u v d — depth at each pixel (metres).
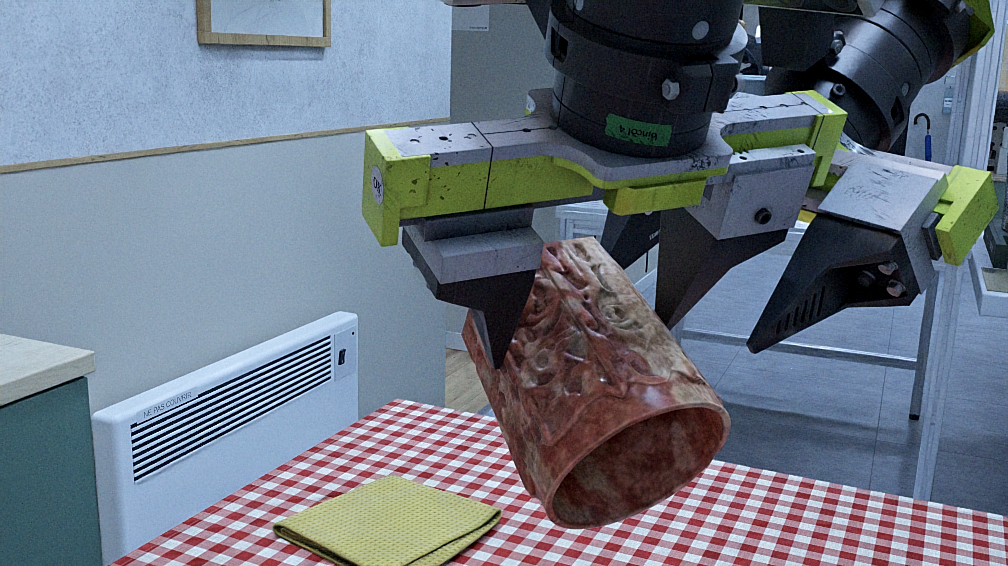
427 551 0.789
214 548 0.805
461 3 0.367
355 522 0.835
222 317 2.027
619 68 0.304
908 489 2.917
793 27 0.418
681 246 0.396
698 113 0.324
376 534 0.815
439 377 3.045
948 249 0.380
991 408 3.636
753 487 0.954
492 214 0.334
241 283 2.073
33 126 1.535
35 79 1.528
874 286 0.399
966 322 4.861
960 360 4.224
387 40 2.511
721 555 0.821
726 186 0.364
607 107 0.318
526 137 0.328
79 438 1.170
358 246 2.499
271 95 2.092
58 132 1.582
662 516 0.888
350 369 2.364
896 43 0.439
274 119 2.112
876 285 0.399
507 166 0.326
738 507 0.911
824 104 0.382
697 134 0.330
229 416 1.951
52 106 1.564
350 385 2.379
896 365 3.476
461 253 0.326
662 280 0.413
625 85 0.307
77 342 1.672
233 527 0.841
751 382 3.849
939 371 2.137
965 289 5.589
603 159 0.322
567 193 0.344
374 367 2.653
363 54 2.413
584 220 2.366
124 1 1.678
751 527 0.872
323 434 2.290
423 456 1.003
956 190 0.381
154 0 1.742
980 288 2.203
